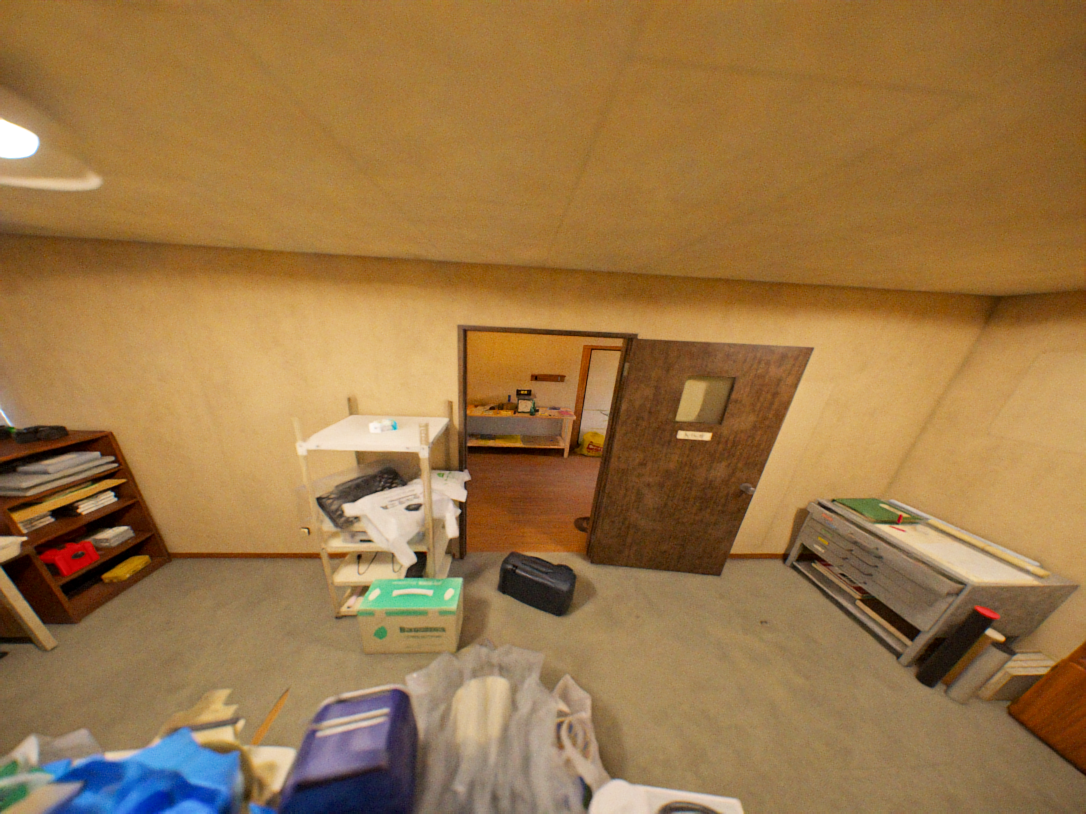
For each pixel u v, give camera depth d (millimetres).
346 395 1713
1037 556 1527
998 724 1358
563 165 599
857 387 1850
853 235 893
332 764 666
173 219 1052
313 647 1541
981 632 1347
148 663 1434
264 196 819
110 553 1730
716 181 631
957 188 613
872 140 485
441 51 366
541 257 1328
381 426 1461
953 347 1785
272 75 414
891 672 1556
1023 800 1129
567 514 2791
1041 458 1533
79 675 1374
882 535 1706
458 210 850
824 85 387
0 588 1309
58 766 715
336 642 1570
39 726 1199
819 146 505
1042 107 405
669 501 1953
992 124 439
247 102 468
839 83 383
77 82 444
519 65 380
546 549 2324
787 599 1973
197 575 1936
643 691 1419
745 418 1717
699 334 1684
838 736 1289
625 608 1850
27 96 478
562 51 358
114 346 1559
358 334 1596
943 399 1894
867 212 739
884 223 798
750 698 1412
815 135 480
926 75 366
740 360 1608
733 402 1691
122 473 1766
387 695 846
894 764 1210
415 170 646
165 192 825
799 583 2111
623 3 304
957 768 1207
